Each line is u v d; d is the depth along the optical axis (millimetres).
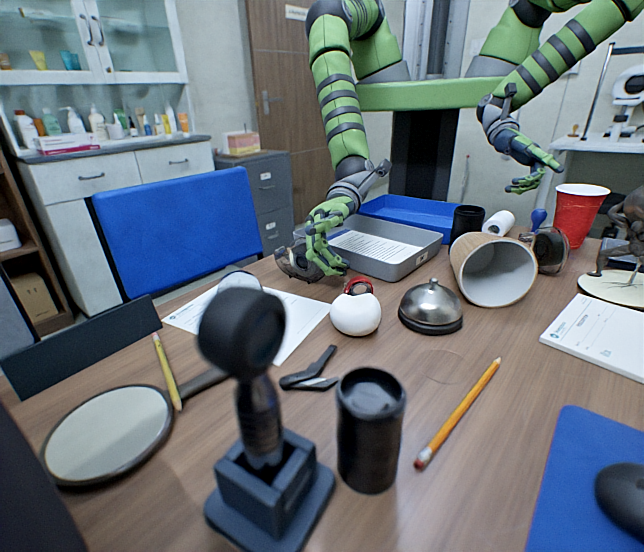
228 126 2545
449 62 1229
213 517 254
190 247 940
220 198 974
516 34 981
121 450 308
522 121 2293
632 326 435
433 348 427
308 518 250
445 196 1438
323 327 476
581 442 302
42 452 309
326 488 269
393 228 728
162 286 908
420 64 1246
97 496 283
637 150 1564
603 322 445
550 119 2192
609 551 231
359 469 263
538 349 417
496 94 797
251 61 2354
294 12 2456
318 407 354
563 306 495
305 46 2617
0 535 101
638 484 243
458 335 447
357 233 774
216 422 343
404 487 279
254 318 178
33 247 1631
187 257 939
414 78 1269
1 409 186
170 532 257
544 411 337
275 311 196
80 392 388
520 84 765
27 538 110
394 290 556
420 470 291
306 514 253
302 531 243
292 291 568
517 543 241
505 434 317
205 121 2404
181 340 464
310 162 3011
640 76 1769
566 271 586
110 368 421
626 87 1816
